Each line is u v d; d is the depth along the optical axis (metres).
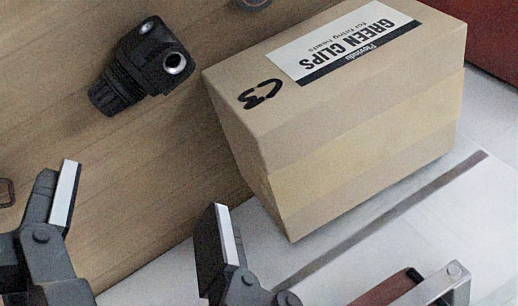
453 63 0.313
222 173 0.406
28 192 0.328
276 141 0.279
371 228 0.376
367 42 0.307
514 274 0.318
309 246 0.384
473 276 0.326
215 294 0.170
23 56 0.273
